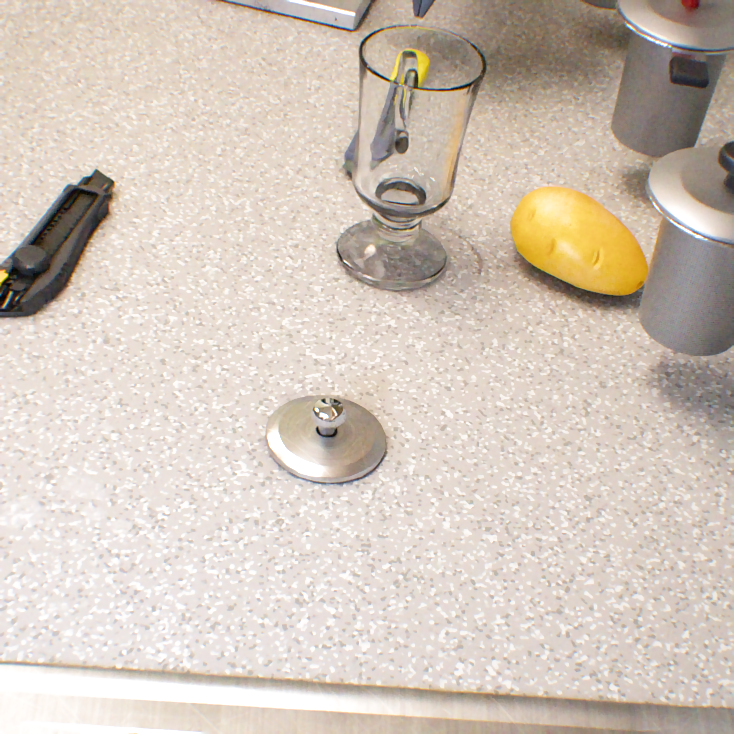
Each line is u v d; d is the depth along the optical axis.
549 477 0.865
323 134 1.102
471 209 1.054
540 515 0.841
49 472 0.822
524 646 0.771
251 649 0.749
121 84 1.121
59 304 0.927
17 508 0.800
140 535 0.796
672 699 0.757
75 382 0.877
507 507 0.843
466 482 0.854
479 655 0.763
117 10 1.201
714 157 0.866
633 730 0.737
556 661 0.766
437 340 0.944
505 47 1.230
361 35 1.217
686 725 0.742
